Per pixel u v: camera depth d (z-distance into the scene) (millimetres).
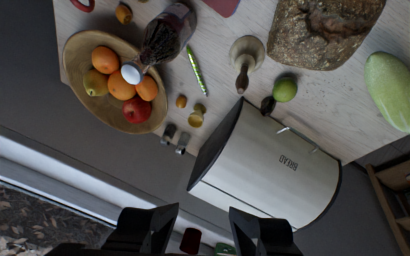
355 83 460
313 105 518
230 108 580
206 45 470
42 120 577
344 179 1323
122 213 118
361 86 462
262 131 527
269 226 117
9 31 672
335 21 328
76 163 562
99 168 586
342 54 364
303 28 339
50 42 728
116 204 668
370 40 401
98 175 575
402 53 406
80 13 484
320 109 522
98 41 480
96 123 654
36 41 701
